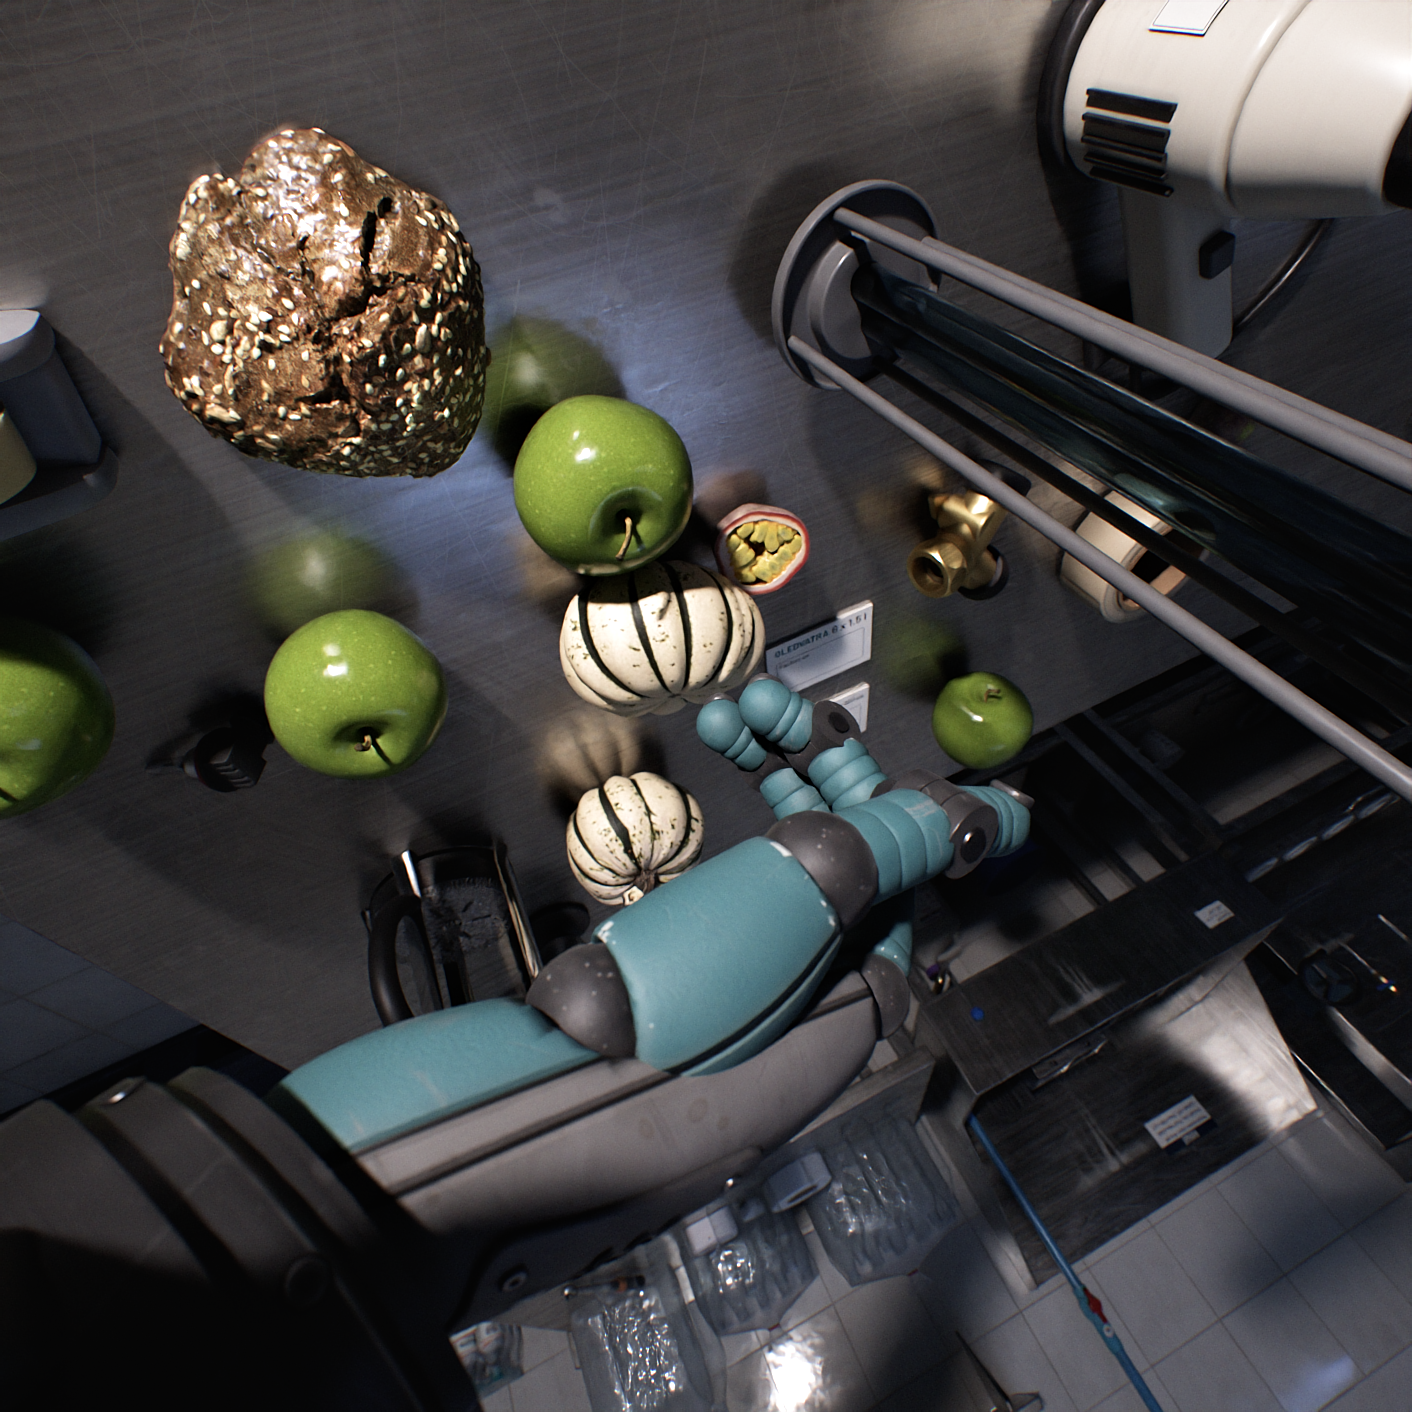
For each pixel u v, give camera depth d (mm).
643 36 274
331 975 560
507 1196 79
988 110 342
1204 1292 1873
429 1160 77
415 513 355
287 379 267
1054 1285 1919
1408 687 2712
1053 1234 1967
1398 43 245
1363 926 2343
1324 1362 1766
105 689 311
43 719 279
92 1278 56
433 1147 77
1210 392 196
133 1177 65
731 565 423
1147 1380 1786
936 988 1926
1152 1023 2261
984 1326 1886
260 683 380
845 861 108
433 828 501
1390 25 247
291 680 324
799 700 156
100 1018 1650
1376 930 2331
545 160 286
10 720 272
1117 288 441
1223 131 285
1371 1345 1774
